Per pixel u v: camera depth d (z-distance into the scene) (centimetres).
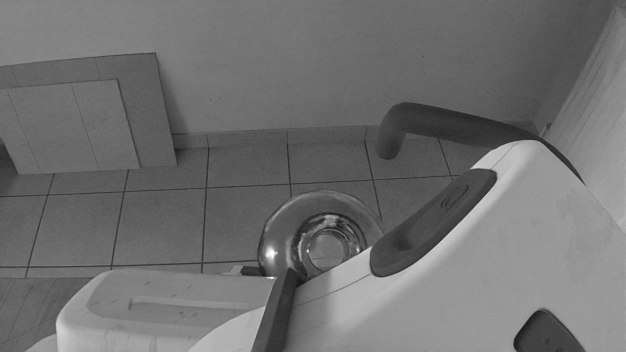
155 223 154.7
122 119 154.4
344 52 148.1
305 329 7.6
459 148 180.5
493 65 156.7
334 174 170.4
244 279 19.8
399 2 134.8
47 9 124.2
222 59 146.1
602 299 8.1
